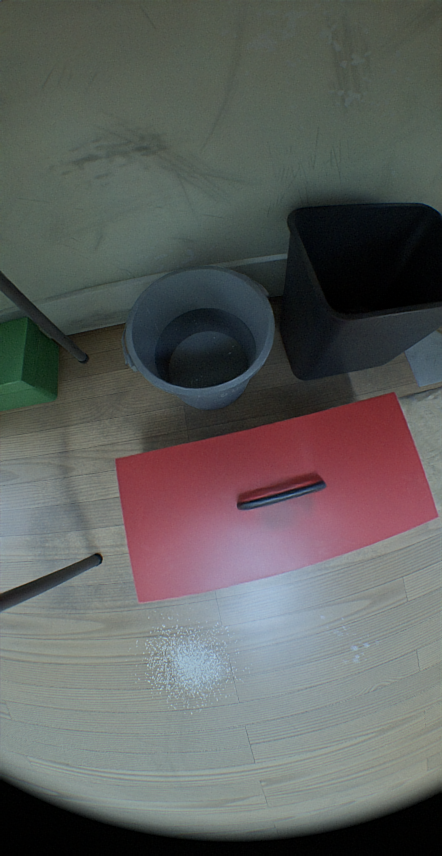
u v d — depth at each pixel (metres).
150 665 0.453
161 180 0.411
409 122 0.362
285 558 0.375
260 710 0.418
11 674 0.419
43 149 0.316
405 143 0.399
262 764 0.364
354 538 0.382
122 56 0.240
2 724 0.359
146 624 0.484
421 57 0.262
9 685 0.407
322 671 0.447
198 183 0.429
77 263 0.524
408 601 0.491
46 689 0.415
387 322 0.410
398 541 0.537
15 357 0.532
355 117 0.355
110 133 0.325
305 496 0.404
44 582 0.344
